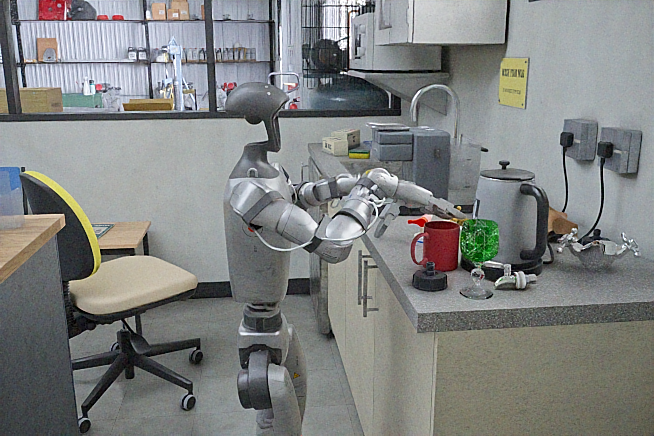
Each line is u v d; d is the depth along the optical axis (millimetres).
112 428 2402
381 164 2852
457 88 2869
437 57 2939
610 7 1627
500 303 1222
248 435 2358
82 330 2500
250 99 1310
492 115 2459
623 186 1597
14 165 3387
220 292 3699
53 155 3398
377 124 1931
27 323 1681
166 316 3441
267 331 1443
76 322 2477
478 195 1379
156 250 3597
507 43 2292
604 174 1682
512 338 1214
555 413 1269
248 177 1327
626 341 1246
